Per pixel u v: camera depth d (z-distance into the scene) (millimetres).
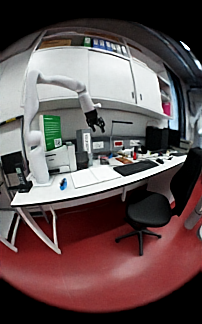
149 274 328
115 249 754
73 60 452
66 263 562
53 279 313
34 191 454
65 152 632
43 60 345
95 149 1116
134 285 248
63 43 286
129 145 1272
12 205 318
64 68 471
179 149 1473
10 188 801
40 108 695
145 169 665
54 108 815
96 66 559
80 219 1226
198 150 364
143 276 331
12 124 706
